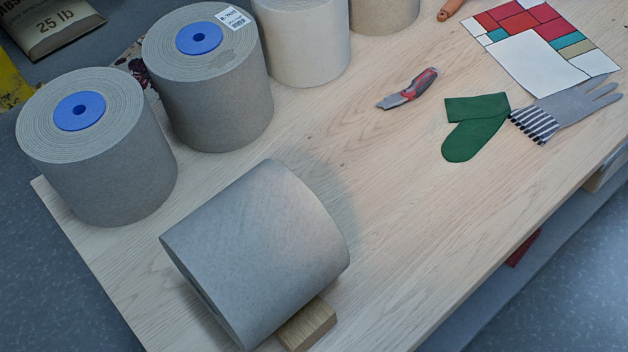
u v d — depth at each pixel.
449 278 0.937
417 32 1.297
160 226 1.051
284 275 0.778
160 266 1.002
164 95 1.043
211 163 1.128
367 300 0.928
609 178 1.788
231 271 0.751
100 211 1.013
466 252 0.961
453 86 1.188
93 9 2.778
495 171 1.053
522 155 1.068
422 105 1.165
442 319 0.918
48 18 2.708
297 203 0.796
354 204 1.039
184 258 0.755
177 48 1.029
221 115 1.055
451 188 1.040
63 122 0.942
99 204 0.994
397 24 1.284
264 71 1.095
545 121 1.081
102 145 0.909
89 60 2.667
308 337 0.858
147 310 0.955
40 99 0.986
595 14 1.276
